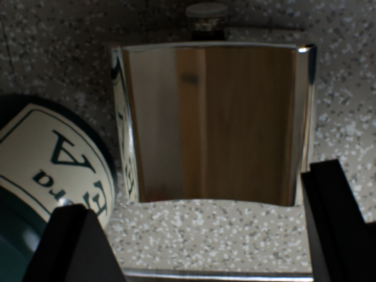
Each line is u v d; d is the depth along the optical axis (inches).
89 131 9.94
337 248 2.45
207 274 11.79
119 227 11.50
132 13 8.85
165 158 8.95
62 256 3.00
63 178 8.40
